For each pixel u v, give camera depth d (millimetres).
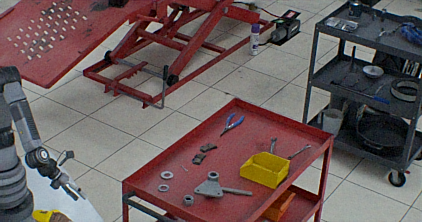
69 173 4168
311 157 2937
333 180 4221
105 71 5221
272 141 3073
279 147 3045
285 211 3217
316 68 5400
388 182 4227
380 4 6500
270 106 4903
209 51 5563
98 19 4223
